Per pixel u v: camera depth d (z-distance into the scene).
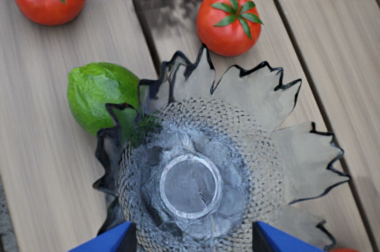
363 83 0.353
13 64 0.262
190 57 0.306
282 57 0.333
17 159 0.246
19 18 0.273
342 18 0.370
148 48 0.300
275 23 0.342
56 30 0.279
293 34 0.347
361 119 0.340
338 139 0.327
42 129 0.256
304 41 0.346
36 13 0.248
